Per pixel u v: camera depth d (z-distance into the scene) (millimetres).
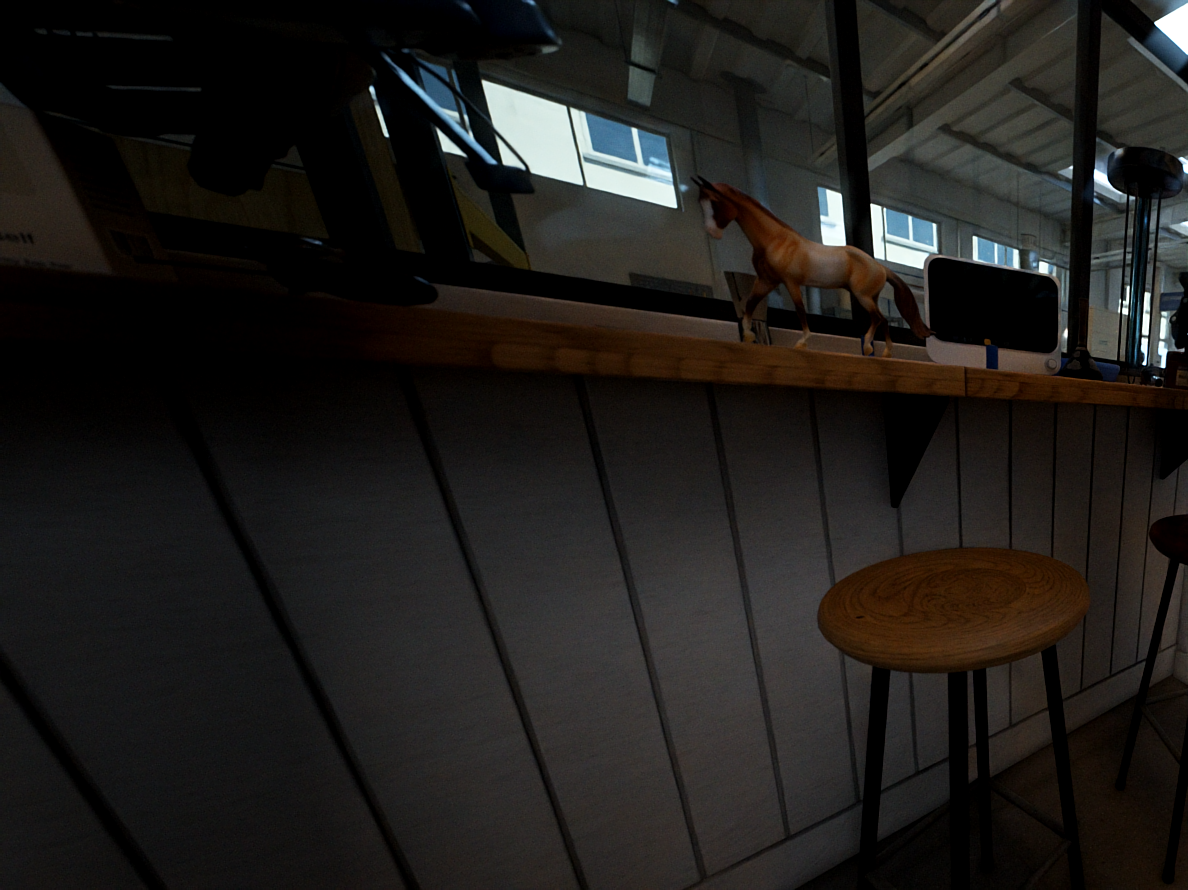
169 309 276
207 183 372
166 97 338
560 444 582
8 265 247
